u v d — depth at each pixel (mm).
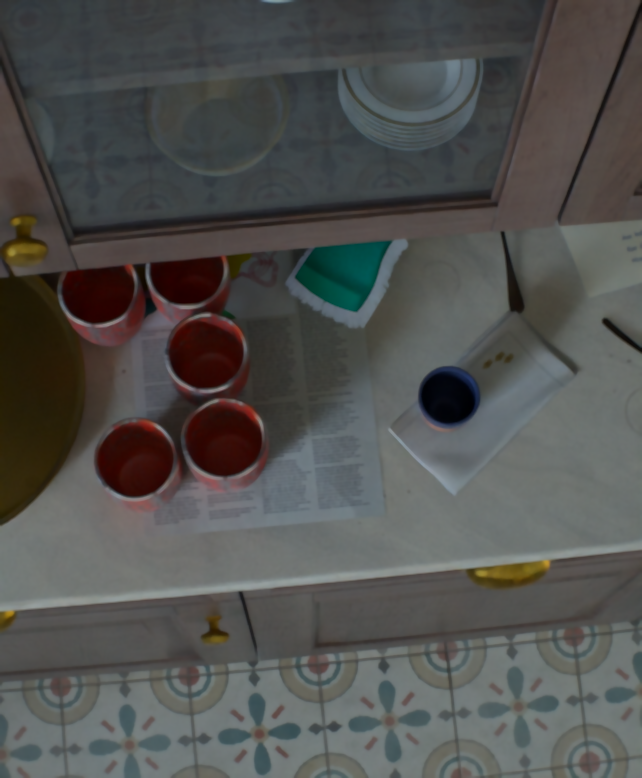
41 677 2246
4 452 1544
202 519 1528
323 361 1574
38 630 1796
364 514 1530
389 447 1550
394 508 1533
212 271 1576
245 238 1168
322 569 1516
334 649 2232
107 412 1559
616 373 1573
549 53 924
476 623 2116
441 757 2361
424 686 2392
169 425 1555
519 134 1037
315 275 1555
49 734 2368
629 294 1597
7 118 936
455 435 1552
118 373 1570
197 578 1513
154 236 1149
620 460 1547
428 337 1582
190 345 1545
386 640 2211
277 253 1606
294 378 1569
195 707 2381
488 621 2109
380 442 1552
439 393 1545
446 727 2374
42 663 2093
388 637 2165
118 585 1510
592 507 1534
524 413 1556
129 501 1438
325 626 2029
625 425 1557
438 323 1587
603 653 2407
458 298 1594
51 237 1126
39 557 1517
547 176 1107
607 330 1586
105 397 1563
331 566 1517
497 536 1526
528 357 1575
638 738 2369
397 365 1574
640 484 1541
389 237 1195
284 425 1555
